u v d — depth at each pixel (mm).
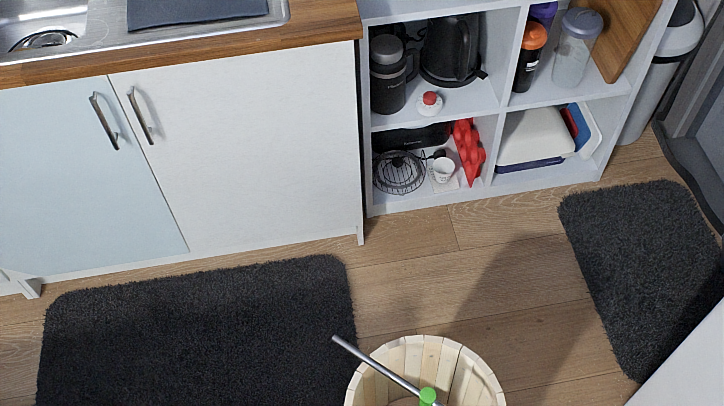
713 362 1271
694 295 1935
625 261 2013
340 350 1866
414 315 1934
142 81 1360
